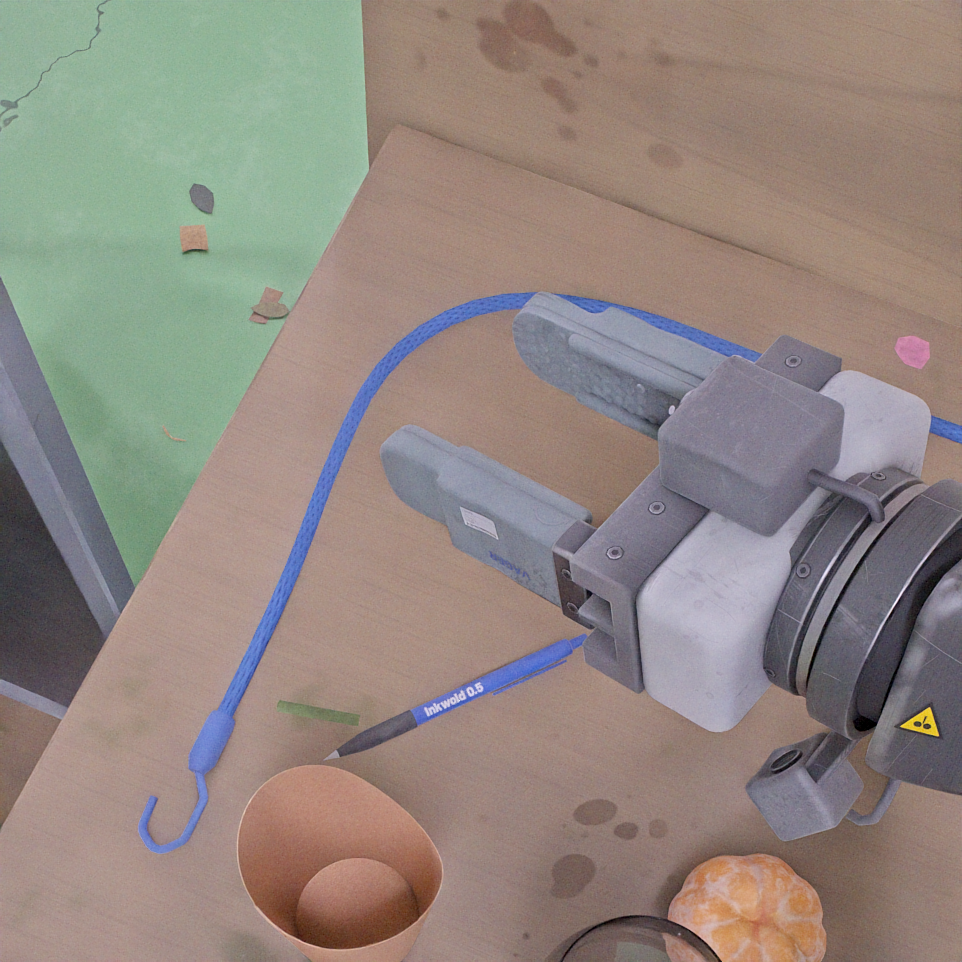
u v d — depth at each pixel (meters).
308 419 0.700
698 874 0.588
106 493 1.610
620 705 0.656
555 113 0.712
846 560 0.334
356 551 0.679
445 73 0.718
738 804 0.642
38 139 1.758
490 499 0.383
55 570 1.042
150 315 1.684
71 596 1.082
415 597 0.672
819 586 0.337
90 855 0.631
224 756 0.646
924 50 0.599
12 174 1.742
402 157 0.750
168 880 0.628
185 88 1.786
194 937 0.620
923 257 0.698
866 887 0.631
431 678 0.659
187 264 1.706
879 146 0.651
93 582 0.989
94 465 1.621
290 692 0.656
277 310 1.686
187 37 1.810
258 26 1.817
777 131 0.666
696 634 0.341
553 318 0.413
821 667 0.340
